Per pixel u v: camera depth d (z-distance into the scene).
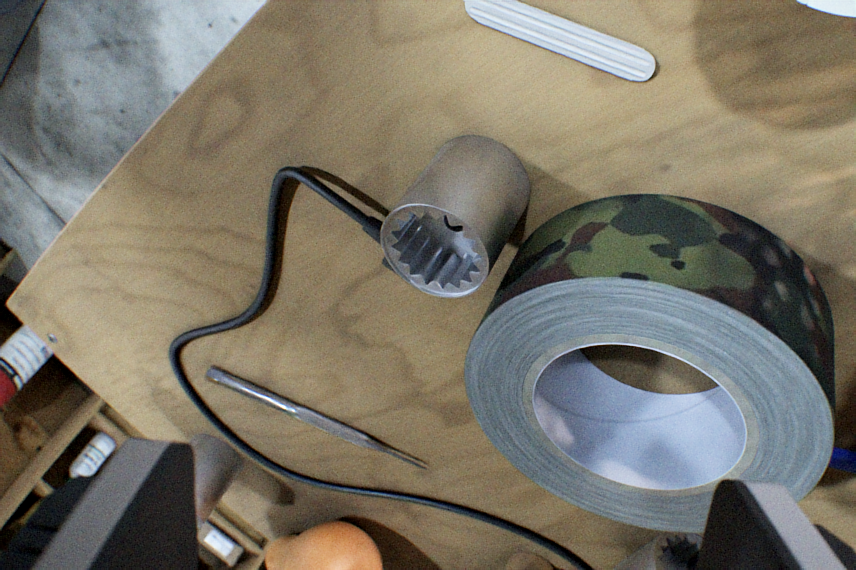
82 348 0.466
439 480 0.424
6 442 2.256
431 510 0.449
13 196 1.960
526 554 0.442
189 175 0.329
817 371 0.225
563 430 0.291
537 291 0.236
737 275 0.227
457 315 0.330
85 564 0.061
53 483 2.332
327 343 0.375
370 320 0.353
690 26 0.218
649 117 0.240
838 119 0.221
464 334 0.337
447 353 0.350
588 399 0.309
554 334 0.246
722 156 0.241
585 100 0.244
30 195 1.927
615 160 0.254
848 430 0.298
